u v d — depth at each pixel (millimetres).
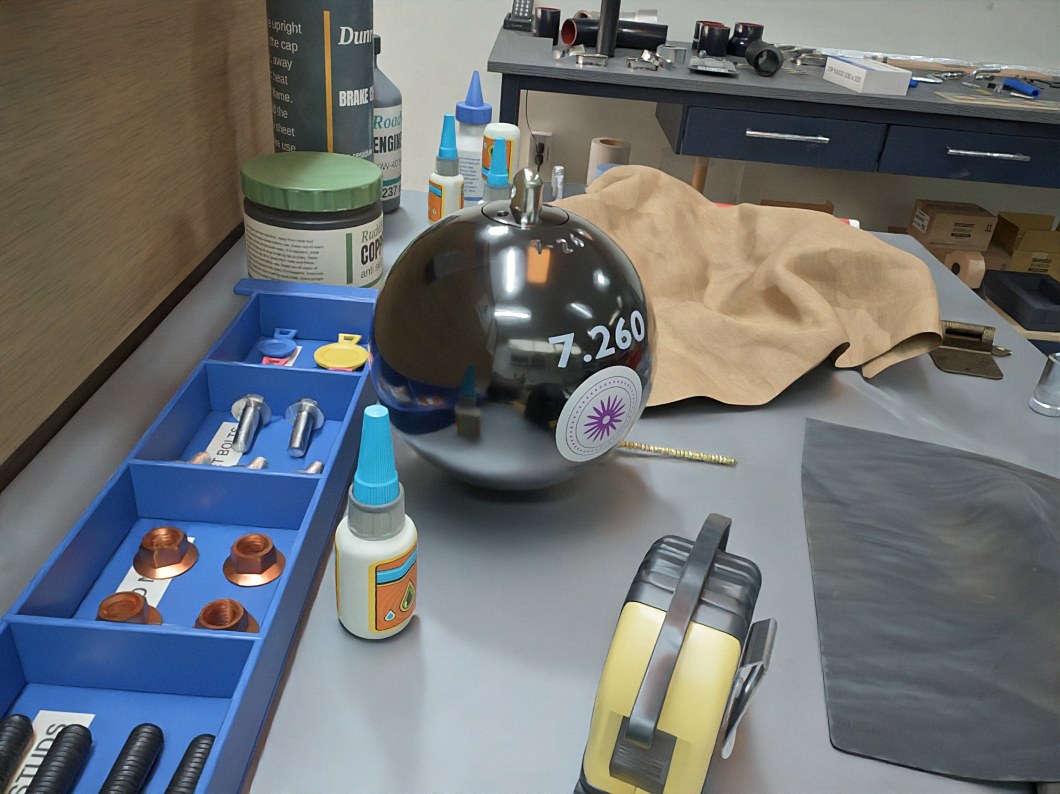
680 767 214
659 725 211
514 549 339
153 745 237
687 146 2185
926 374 509
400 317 316
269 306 463
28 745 241
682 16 2746
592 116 2904
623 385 319
